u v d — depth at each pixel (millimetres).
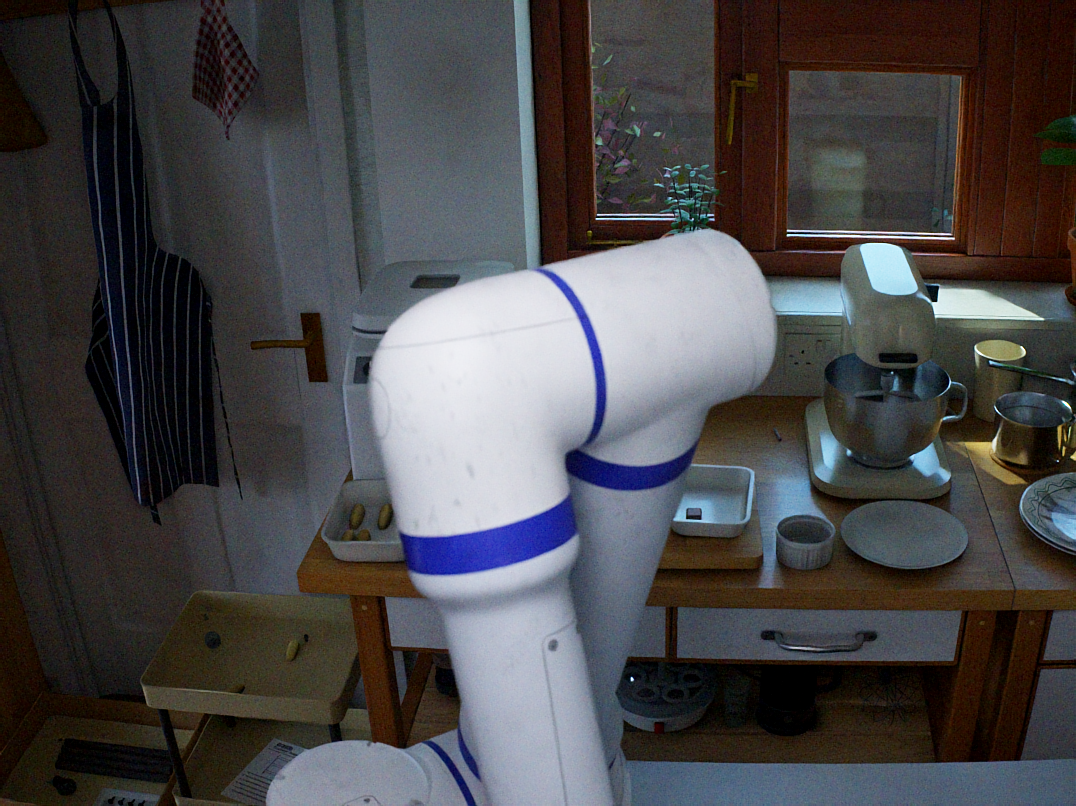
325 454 2600
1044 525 1860
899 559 1827
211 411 2578
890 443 1936
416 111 2207
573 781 790
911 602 1776
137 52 2257
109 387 2517
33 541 2738
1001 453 2071
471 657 777
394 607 1910
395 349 745
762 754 2015
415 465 742
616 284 783
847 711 2099
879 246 2082
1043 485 1957
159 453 2500
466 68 2161
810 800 1551
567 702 785
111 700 2816
